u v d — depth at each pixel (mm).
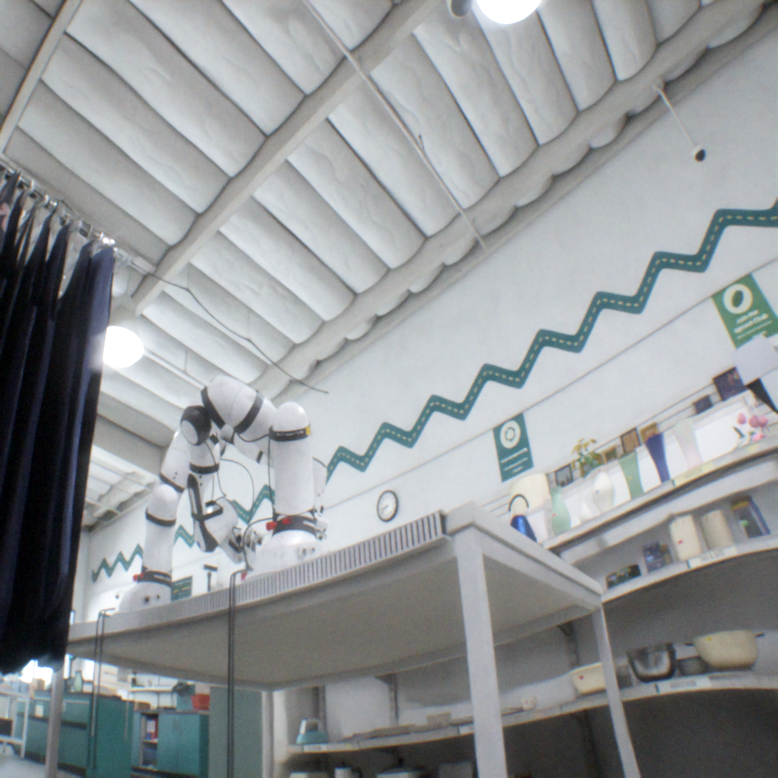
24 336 845
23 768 5136
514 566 982
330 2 4630
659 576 1854
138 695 8819
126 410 8917
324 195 6170
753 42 4560
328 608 1270
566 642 2349
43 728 6446
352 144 5760
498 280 6417
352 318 7291
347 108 5384
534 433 5369
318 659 1937
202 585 8633
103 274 1032
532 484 2948
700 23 4520
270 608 1150
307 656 1868
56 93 5130
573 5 4559
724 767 1723
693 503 2102
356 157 5884
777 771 1640
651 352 4587
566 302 5570
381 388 7302
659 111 5159
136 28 4717
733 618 1841
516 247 6358
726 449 2062
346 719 3156
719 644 1629
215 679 2327
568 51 4914
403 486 6459
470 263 6742
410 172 5971
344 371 7958
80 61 4847
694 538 1837
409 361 7092
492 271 6533
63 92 5030
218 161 5757
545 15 4679
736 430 1923
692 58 4877
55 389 935
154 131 5437
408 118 5532
